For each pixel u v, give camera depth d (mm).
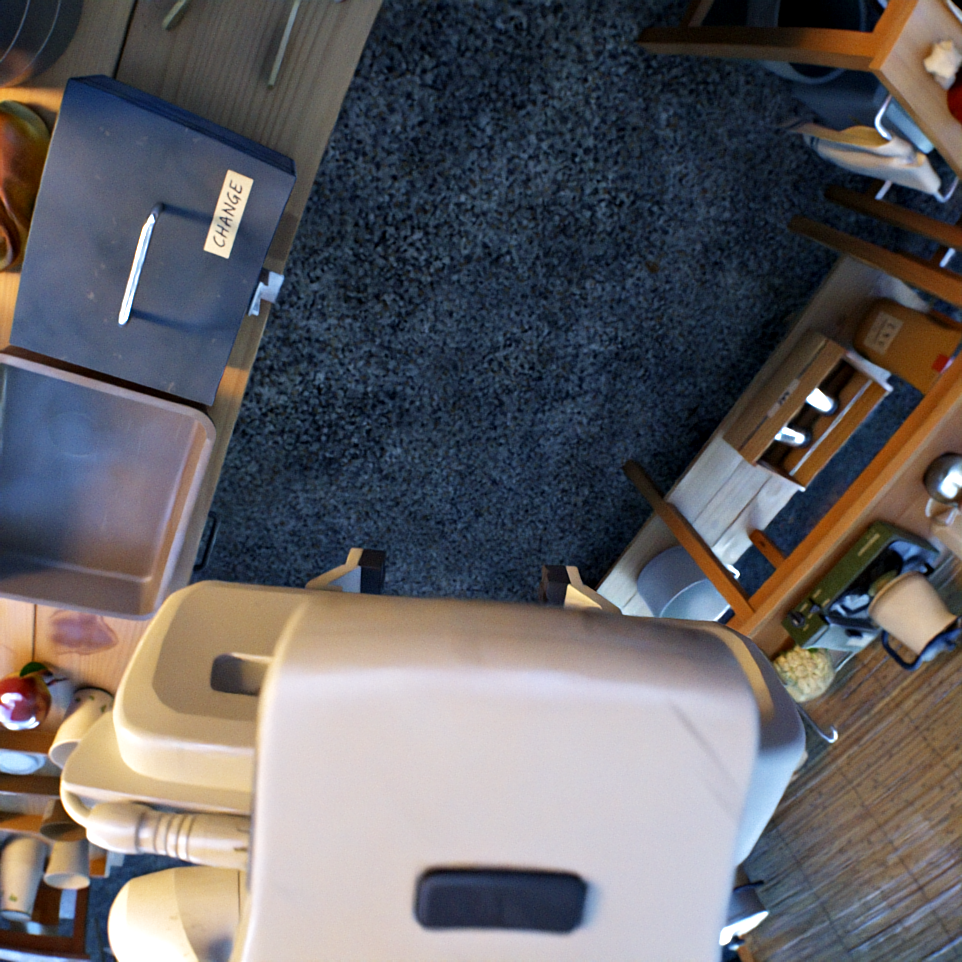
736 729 70
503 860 69
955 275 1550
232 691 154
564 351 1647
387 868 69
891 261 1287
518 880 68
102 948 3025
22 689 667
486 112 1237
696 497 1808
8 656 689
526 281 1487
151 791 134
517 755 67
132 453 574
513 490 1924
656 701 69
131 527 625
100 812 125
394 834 68
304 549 1846
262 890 69
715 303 1680
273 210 408
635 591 2024
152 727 136
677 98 1297
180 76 403
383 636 71
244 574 1822
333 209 1265
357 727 67
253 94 425
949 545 1304
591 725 68
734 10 1075
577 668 70
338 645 70
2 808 871
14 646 682
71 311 407
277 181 397
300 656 69
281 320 1386
